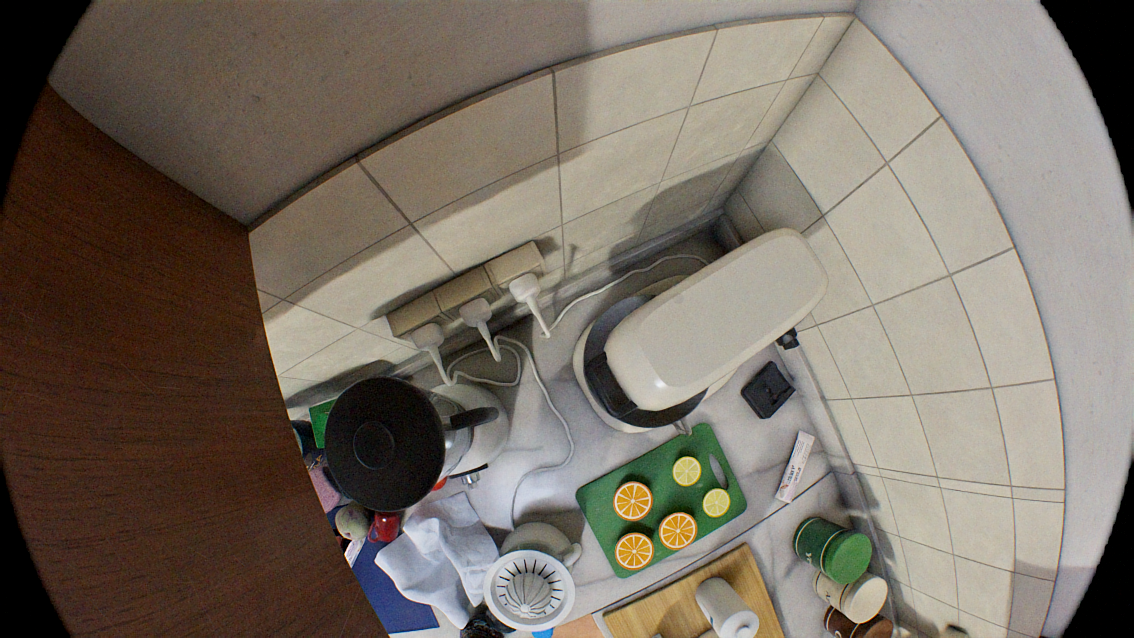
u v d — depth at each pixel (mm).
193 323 145
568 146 331
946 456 386
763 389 718
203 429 129
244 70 128
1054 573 144
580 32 218
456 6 164
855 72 307
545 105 266
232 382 161
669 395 401
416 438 374
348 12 135
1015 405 252
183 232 152
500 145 288
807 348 663
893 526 547
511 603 492
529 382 749
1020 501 245
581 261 654
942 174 270
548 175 362
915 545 486
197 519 103
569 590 530
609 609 667
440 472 374
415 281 432
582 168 378
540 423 735
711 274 420
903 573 531
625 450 723
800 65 332
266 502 149
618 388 688
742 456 715
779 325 408
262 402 180
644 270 778
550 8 190
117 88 75
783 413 728
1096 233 98
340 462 370
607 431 730
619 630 643
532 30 202
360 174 239
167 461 101
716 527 683
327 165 223
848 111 349
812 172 462
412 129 231
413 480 367
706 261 781
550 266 606
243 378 171
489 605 526
